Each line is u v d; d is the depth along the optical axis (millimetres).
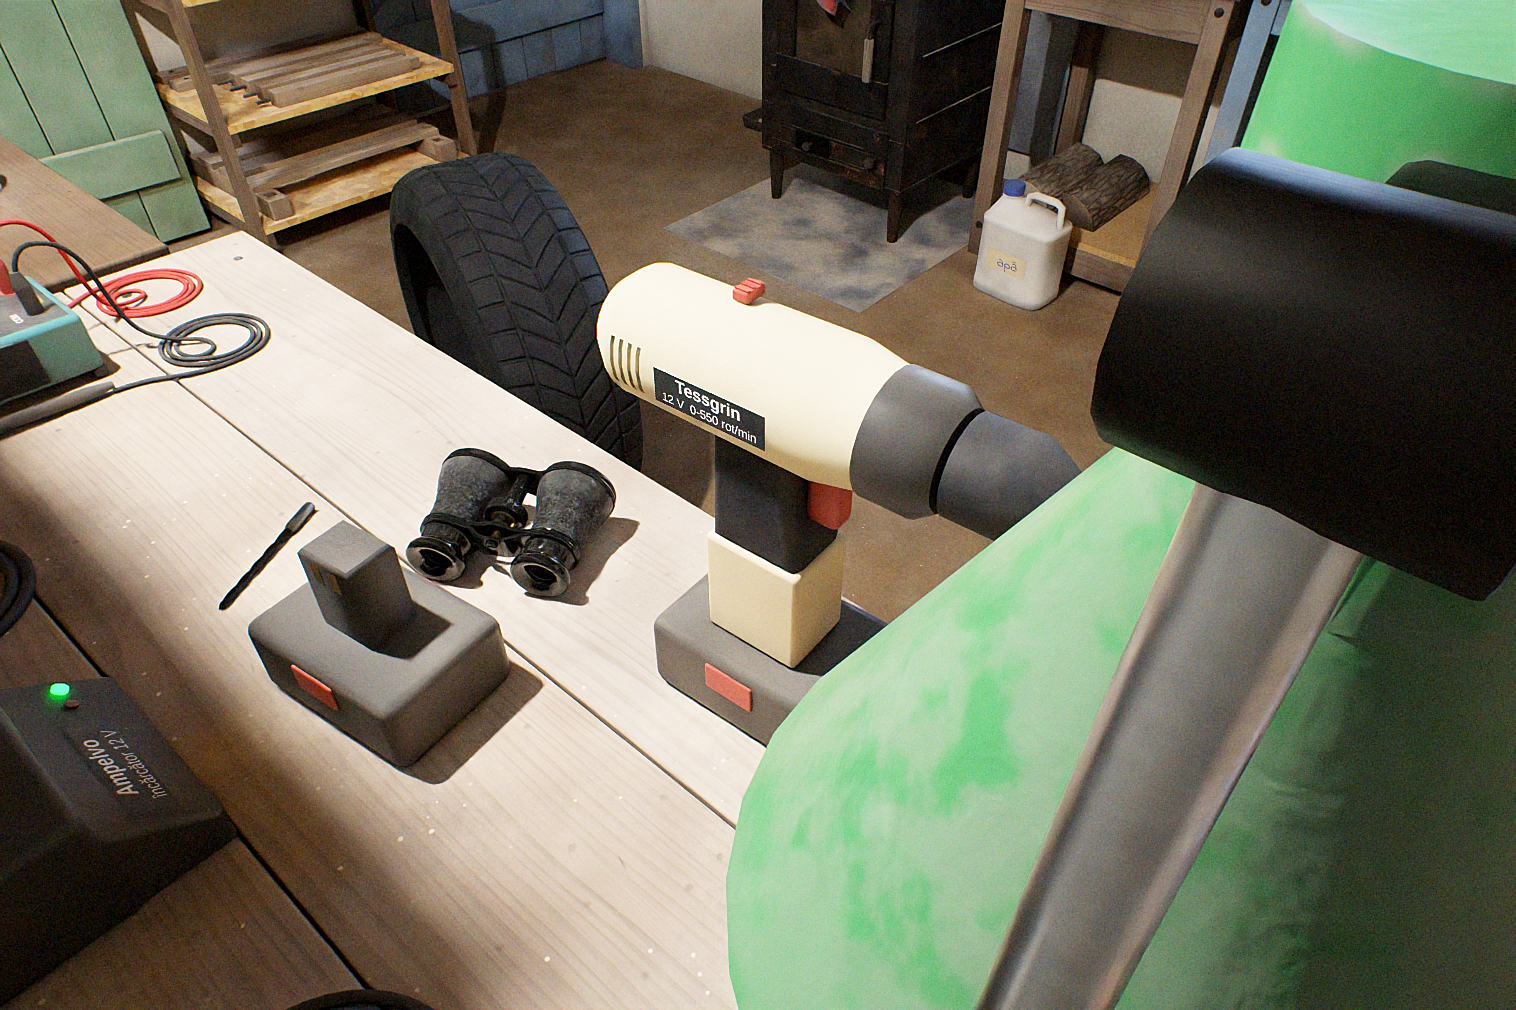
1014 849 126
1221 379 63
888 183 2532
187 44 2169
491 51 3352
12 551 591
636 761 492
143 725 478
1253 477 65
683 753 496
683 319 396
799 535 429
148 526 618
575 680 529
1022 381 2164
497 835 462
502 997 409
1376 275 59
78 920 413
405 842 460
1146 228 2263
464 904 438
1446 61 77
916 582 1707
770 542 434
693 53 3522
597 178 2937
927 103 2441
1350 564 71
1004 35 2262
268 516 625
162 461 665
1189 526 75
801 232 2685
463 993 410
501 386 1408
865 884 147
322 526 619
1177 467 71
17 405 710
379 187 2636
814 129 2590
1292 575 70
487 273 1383
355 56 2586
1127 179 2526
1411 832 106
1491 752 105
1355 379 58
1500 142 75
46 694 473
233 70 2472
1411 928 109
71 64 2270
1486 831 107
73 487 645
